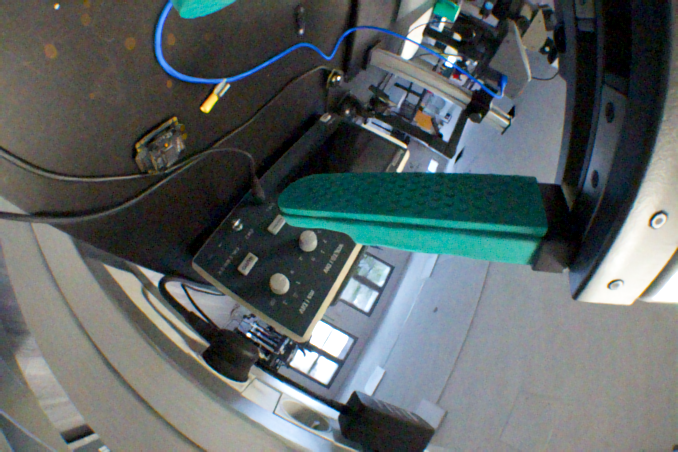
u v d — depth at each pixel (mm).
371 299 6935
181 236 214
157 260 191
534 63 3546
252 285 224
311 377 5853
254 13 141
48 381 430
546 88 2803
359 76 442
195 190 205
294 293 228
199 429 87
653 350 434
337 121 356
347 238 265
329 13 223
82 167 88
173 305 153
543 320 1430
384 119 666
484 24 413
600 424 495
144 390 90
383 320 6215
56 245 110
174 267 222
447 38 505
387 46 483
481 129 6112
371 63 390
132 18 68
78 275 107
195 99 148
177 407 90
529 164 2766
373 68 490
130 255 154
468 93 354
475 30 433
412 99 7221
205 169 204
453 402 1839
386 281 7201
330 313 6665
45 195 68
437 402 2062
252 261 232
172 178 165
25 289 88
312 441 104
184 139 153
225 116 191
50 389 433
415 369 3017
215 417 92
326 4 206
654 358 406
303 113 327
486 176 67
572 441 578
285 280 217
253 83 198
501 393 1381
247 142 245
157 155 129
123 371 91
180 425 86
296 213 91
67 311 95
